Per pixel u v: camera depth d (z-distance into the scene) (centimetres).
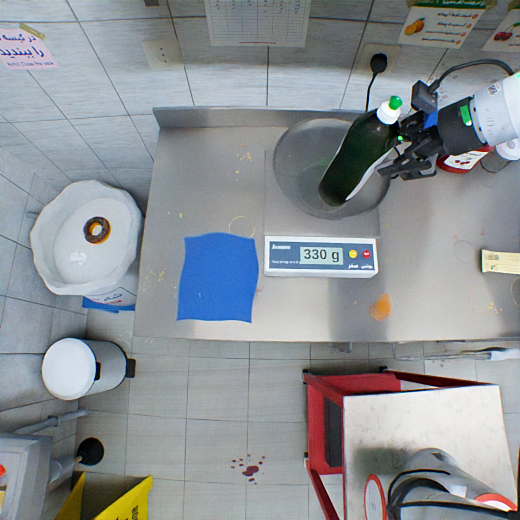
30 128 92.3
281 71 73.7
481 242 83.9
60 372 119.1
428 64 68.4
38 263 98.2
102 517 109.9
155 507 139.1
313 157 77.8
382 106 43.3
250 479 142.9
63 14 58.3
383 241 83.9
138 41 64.9
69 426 142.4
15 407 108.5
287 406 152.3
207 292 80.3
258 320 78.6
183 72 74.1
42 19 59.2
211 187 88.0
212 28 62.1
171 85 78.2
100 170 118.7
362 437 72.5
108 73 73.3
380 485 53.9
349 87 77.6
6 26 60.7
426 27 59.5
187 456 145.8
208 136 92.4
